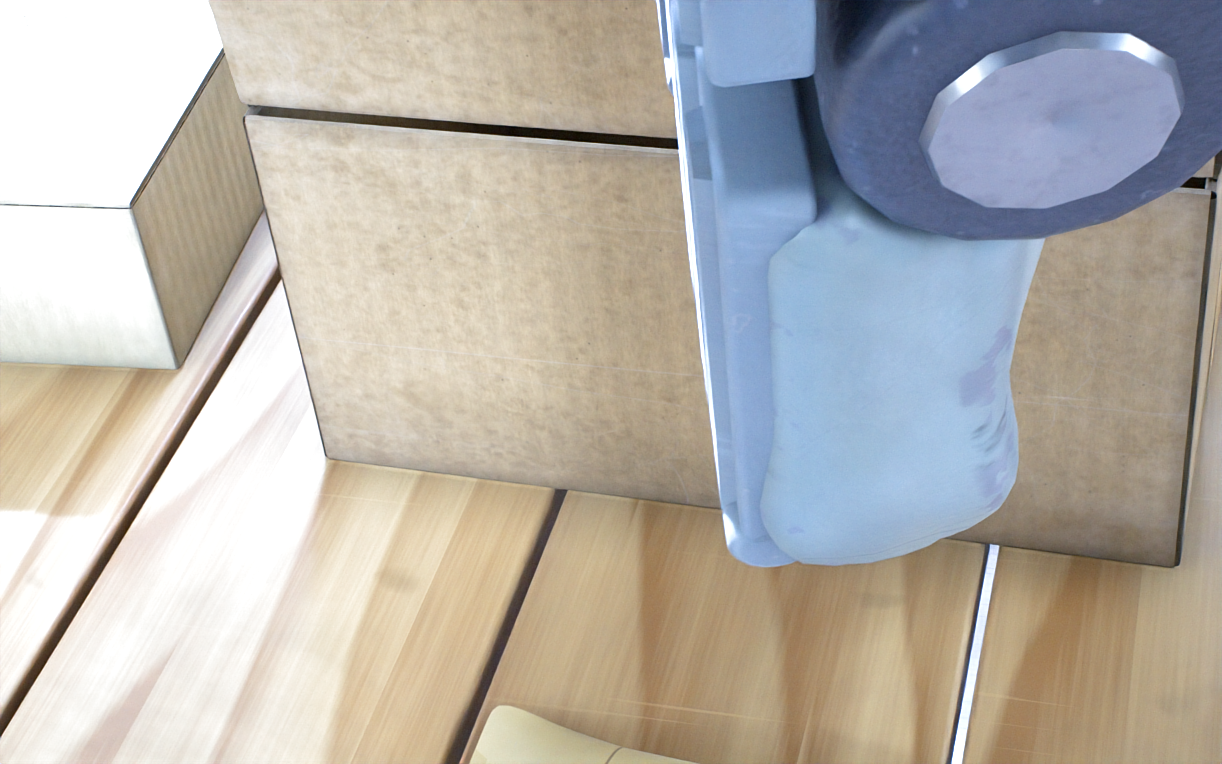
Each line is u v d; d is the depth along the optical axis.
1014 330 0.088
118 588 0.664
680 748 0.591
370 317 0.651
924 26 0.069
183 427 0.726
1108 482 0.608
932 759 0.579
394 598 0.648
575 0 0.551
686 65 0.082
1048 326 0.579
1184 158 0.075
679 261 0.601
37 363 0.756
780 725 0.593
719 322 0.086
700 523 0.659
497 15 0.562
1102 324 0.573
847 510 0.093
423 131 0.601
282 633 0.641
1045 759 0.575
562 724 0.602
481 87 0.581
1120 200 0.077
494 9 0.561
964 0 0.068
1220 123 0.073
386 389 0.669
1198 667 0.594
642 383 0.635
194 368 0.745
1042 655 0.603
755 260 0.080
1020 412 0.601
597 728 0.599
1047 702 0.590
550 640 0.627
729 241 0.079
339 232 0.632
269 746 0.607
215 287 0.772
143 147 0.722
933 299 0.082
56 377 0.750
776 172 0.078
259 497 0.690
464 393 0.660
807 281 0.080
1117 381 0.584
